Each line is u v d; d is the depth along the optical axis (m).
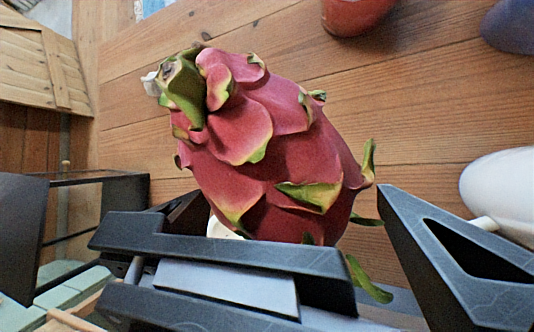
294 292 0.053
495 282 0.060
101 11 1.803
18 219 0.269
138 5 1.557
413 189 0.258
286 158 0.075
